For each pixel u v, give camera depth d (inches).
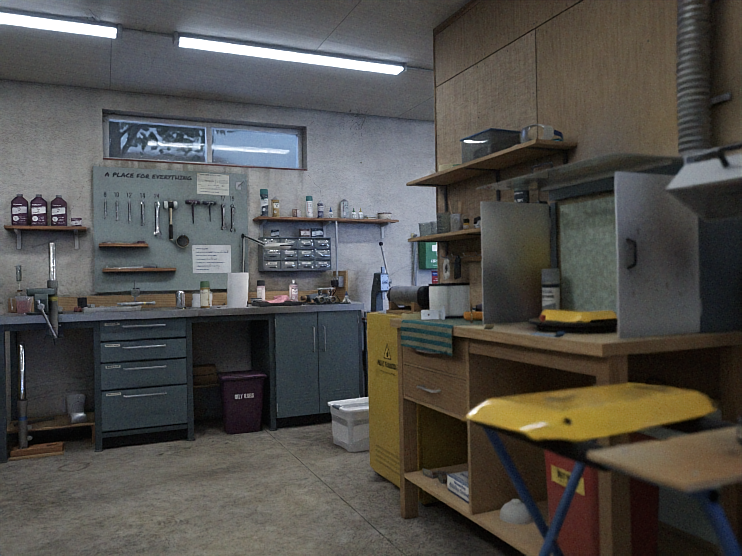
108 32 133.96
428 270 221.43
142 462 144.60
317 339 177.55
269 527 104.78
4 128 168.59
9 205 168.88
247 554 94.55
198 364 188.73
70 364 174.53
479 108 124.20
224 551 95.77
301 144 207.65
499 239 89.96
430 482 101.90
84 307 161.06
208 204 186.88
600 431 44.73
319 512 111.12
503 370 89.84
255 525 105.77
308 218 195.18
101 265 176.72
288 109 201.05
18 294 166.29
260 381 171.33
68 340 174.39
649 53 85.59
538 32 107.12
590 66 95.92
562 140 99.36
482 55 122.90
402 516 107.91
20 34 139.15
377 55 156.54
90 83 173.83
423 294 116.00
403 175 217.76
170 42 145.44
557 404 48.50
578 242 89.08
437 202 140.28
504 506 86.19
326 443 158.21
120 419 156.96
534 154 104.27
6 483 131.13
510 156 105.57
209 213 189.12
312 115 204.35
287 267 192.74
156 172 183.02
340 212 208.01
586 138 96.98
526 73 110.33
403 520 106.65
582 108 97.67
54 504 117.92
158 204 183.15
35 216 167.01
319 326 177.82
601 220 84.89
